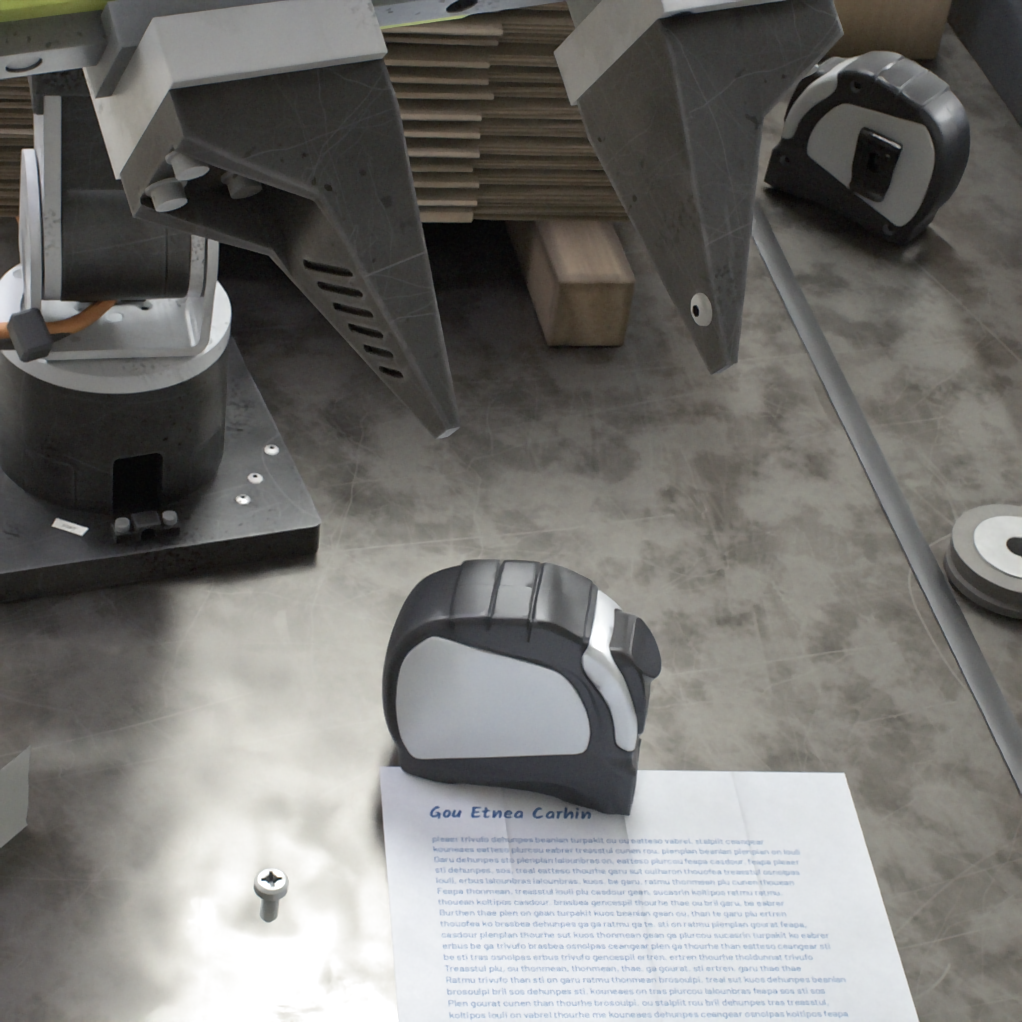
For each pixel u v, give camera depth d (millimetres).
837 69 1128
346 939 742
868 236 1153
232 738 809
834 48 1308
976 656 898
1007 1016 753
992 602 919
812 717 858
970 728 864
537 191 1040
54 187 776
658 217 396
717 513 952
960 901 792
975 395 1049
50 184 775
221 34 346
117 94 365
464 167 1017
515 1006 729
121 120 366
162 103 347
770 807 816
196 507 886
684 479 968
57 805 773
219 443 900
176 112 342
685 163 384
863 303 1101
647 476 966
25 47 349
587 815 801
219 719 816
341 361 1004
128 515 877
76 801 775
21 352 807
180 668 834
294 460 943
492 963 742
